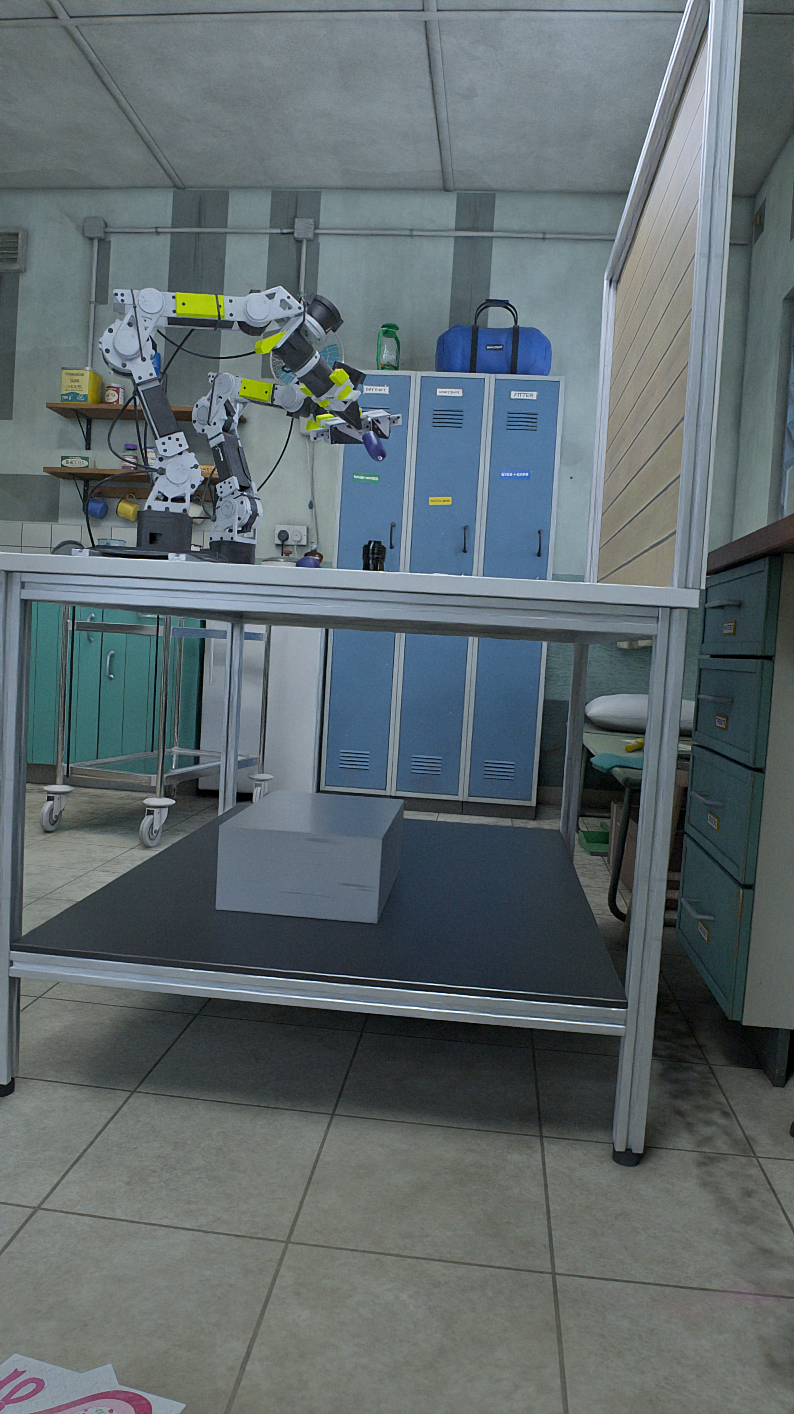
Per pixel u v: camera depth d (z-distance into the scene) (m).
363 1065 1.509
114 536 4.397
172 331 4.324
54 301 4.372
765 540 1.417
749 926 1.499
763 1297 0.991
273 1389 0.830
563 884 1.848
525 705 3.814
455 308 4.191
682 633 1.199
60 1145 1.211
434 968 1.317
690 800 1.932
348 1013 1.720
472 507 3.789
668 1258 1.052
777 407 3.556
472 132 3.672
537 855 2.102
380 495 3.823
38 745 3.927
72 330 4.371
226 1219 1.079
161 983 1.291
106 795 3.815
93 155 4.011
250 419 4.312
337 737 3.898
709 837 1.749
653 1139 1.322
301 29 3.088
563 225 4.123
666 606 1.193
